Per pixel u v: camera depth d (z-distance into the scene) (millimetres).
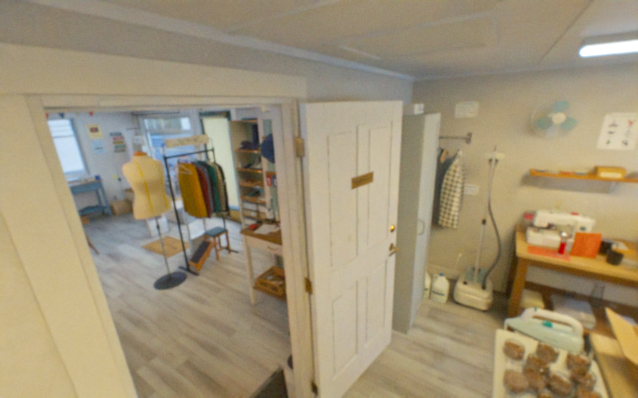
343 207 1579
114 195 6037
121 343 2529
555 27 1089
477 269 2713
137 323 2764
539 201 2596
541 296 2573
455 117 2776
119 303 3071
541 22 1008
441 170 2993
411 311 2408
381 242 1959
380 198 1848
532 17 941
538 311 1306
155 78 774
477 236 2978
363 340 2044
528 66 2364
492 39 1178
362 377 2114
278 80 1186
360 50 1341
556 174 2329
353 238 1710
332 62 1521
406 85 2725
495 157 2426
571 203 2473
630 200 2263
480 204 2876
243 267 3673
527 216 2561
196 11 750
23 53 560
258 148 4050
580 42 1385
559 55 1820
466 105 2702
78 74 635
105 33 681
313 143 1311
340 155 1475
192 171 3374
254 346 2434
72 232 678
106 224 5349
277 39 1087
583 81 2222
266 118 2703
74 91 633
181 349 2436
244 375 2171
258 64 1104
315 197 1390
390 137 1804
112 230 5054
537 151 2502
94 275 728
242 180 4480
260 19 835
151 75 764
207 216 3503
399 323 2493
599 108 2214
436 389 2002
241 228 4887
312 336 1746
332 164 1443
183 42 844
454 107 2763
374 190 1777
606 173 2182
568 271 2117
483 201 2853
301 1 712
